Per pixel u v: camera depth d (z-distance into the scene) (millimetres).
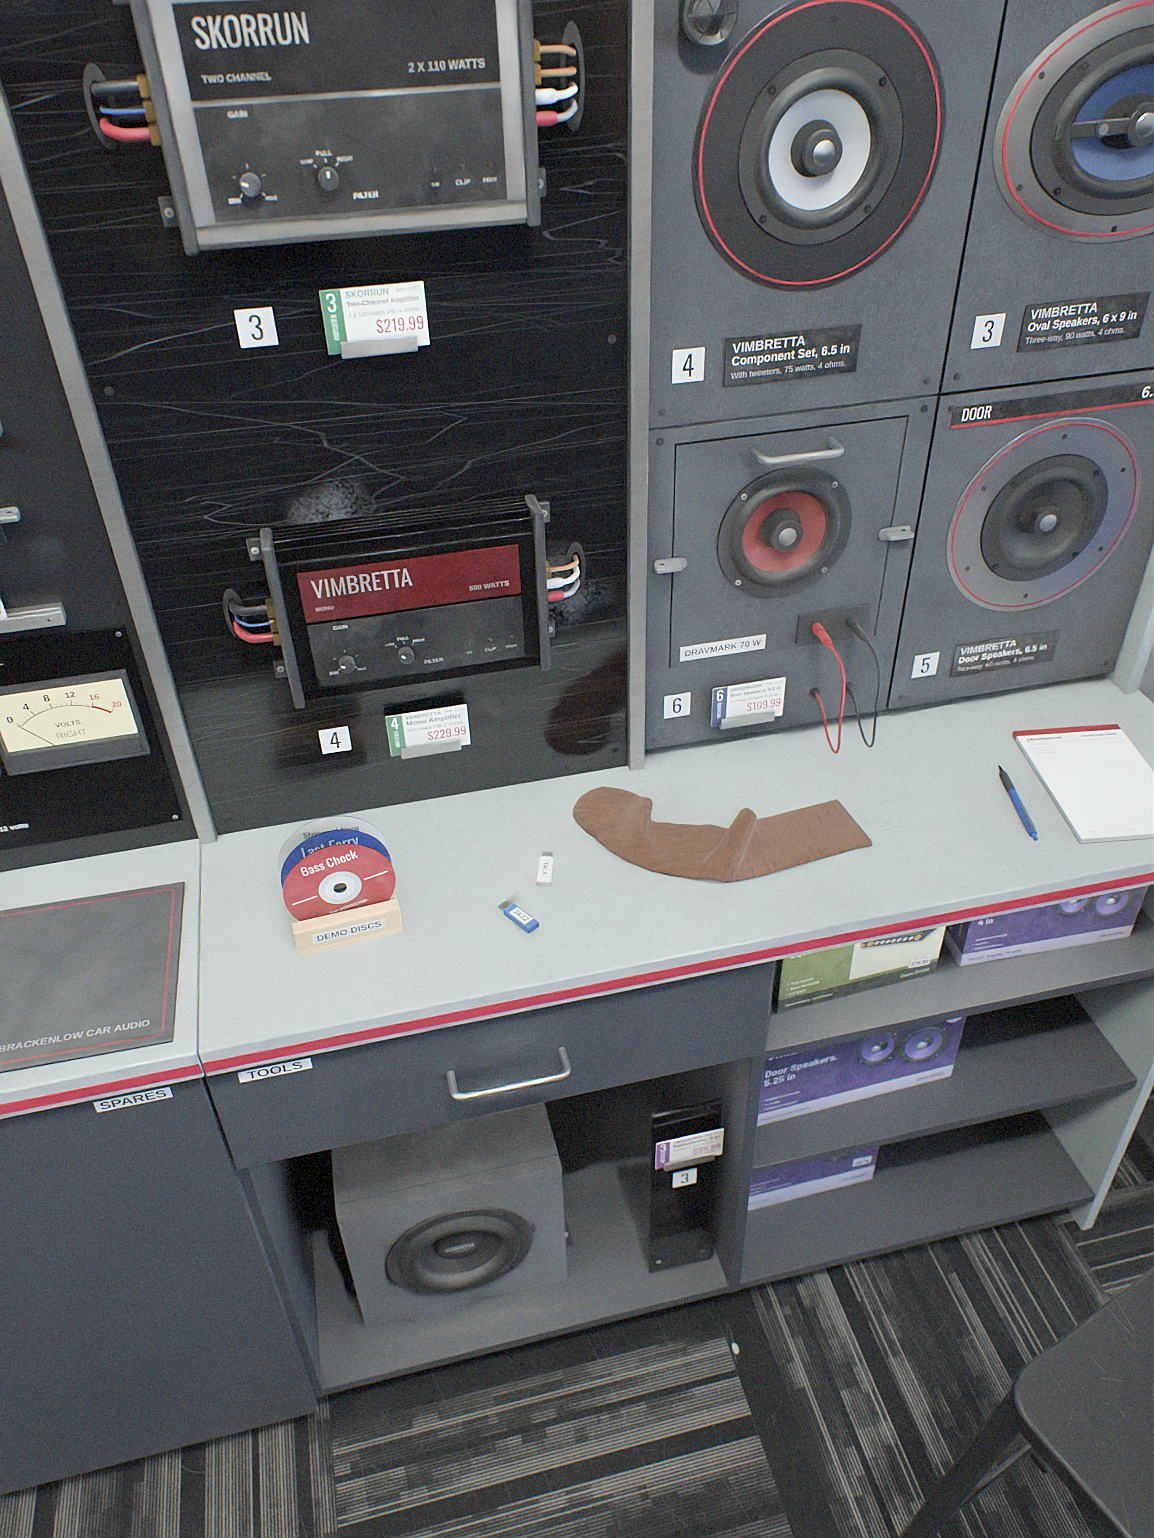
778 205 1149
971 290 1258
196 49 927
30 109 971
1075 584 1533
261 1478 1714
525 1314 1790
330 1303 1811
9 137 969
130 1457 1654
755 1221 1900
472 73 981
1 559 1185
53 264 1039
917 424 1339
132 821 1403
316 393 1160
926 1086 1754
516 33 973
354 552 1215
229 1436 1761
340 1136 1346
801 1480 1694
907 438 1347
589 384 1220
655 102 1077
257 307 1101
